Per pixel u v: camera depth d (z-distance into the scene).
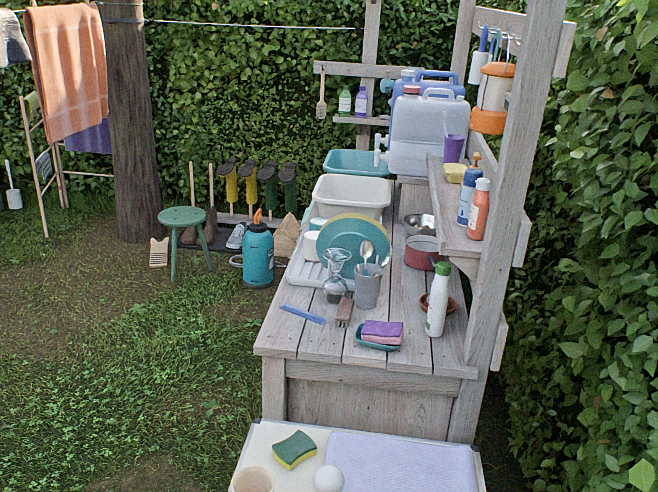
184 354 2.710
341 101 3.596
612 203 1.379
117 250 3.729
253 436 1.320
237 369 2.640
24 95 4.413
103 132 4.039
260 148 4.338
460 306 1.629
